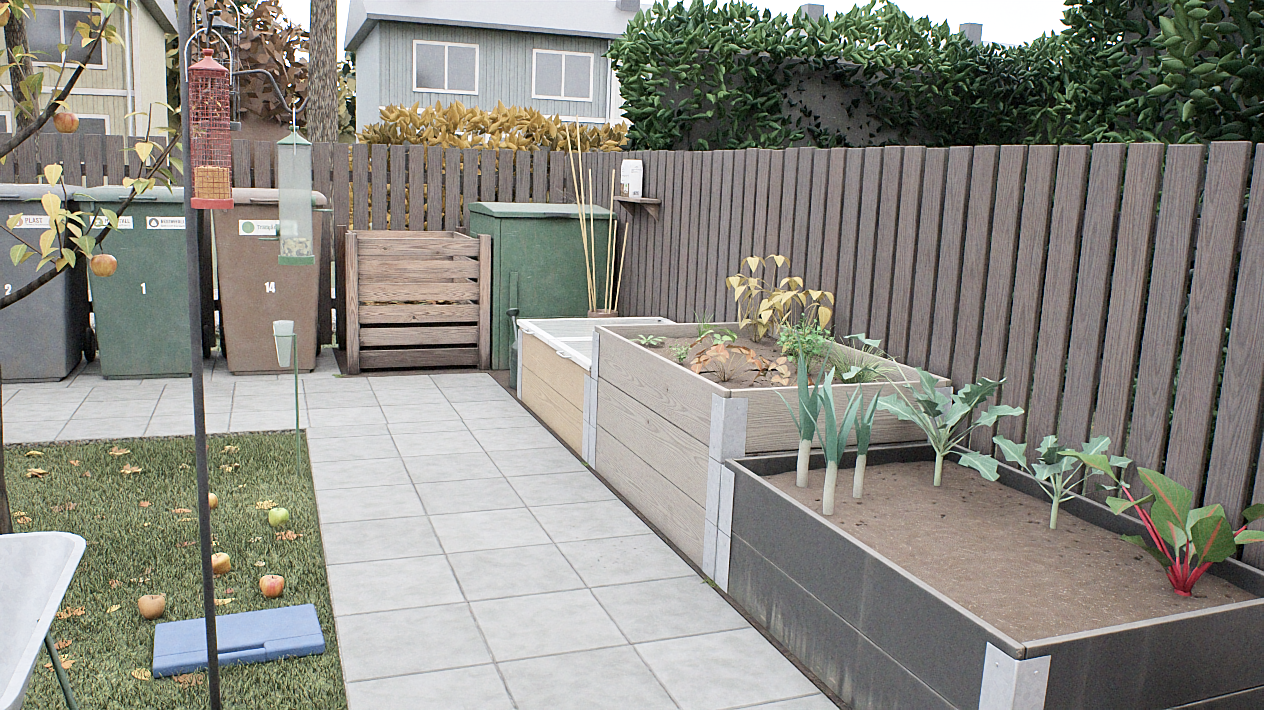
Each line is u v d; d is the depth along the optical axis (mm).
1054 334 2672
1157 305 2350
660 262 5365
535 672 2325
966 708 1831
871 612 2123
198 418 1965
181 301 5183
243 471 3827
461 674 2301
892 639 2051
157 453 3976
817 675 2346
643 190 5572
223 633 2435
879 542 2308
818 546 2325
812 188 3848
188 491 3563
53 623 2477
